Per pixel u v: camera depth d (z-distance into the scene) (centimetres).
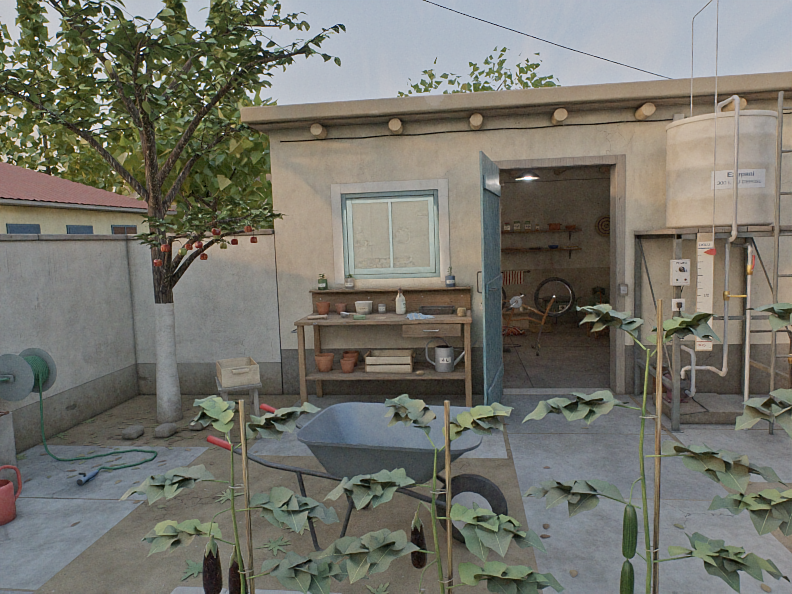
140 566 254.1
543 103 453.0
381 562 139.4
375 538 145.7
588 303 883.0
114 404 513.1
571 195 887.9
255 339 532.5
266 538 274.4
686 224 410.5
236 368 404.9
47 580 245.6
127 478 351.8
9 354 371.0
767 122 387.3
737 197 376.4
